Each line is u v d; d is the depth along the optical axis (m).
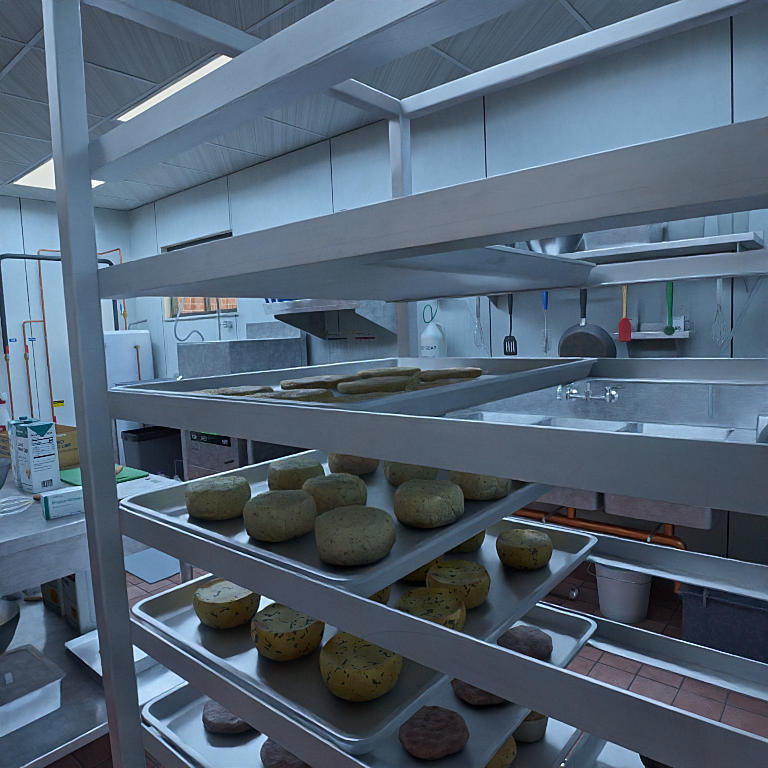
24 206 5.101
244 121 0.408
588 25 2.532
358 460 0.703
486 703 0.602
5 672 1.722
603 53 0.675
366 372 0.755
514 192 0.251
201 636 0.558
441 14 0.277
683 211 0.218
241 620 0.570
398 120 0.862
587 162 0.229
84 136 0.509
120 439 5.319
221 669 0.468
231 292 0.568
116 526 0.543
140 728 0.565
